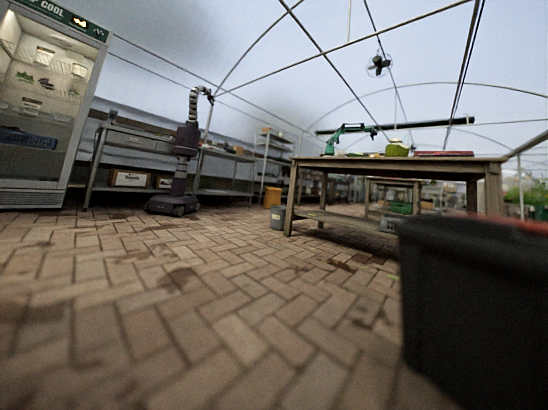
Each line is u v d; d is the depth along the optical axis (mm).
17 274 706
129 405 366
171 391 404
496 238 418
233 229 1824
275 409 396
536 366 343
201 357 495
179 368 457
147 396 390
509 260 380
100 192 2266
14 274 704
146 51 2316
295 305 778
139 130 2070
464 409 420
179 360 478
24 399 347
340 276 1091
